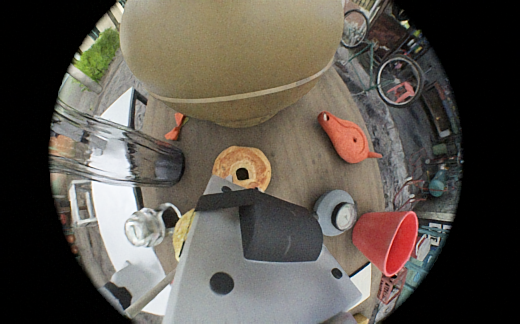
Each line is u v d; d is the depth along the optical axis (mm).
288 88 81
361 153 169
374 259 94
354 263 154
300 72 71
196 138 207
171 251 163
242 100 81
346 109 222
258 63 55
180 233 100
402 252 84
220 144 204
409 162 1151
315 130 210
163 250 162
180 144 204
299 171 195
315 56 61
